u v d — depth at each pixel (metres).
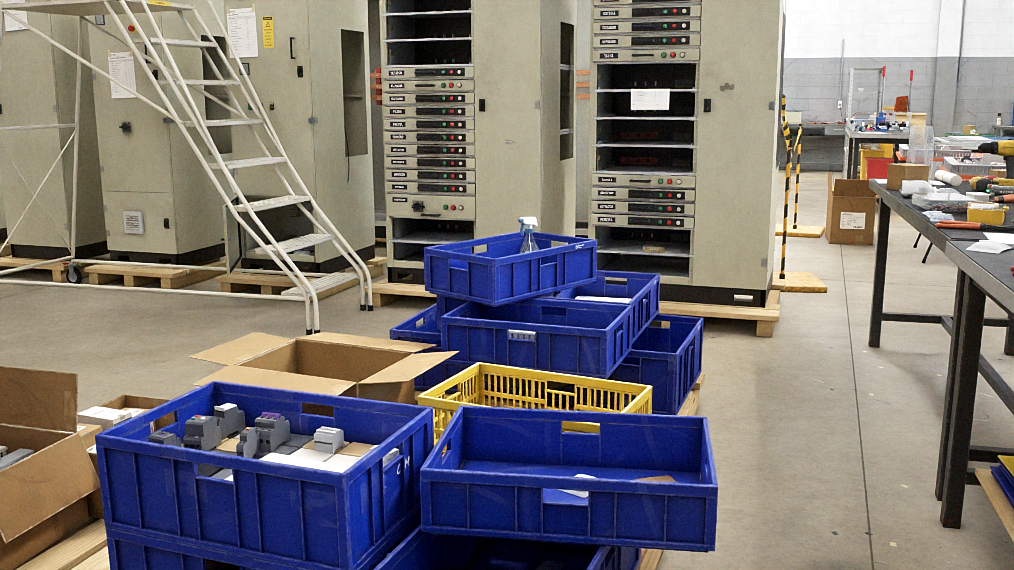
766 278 4.908
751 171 4.804
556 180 5.511
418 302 5.652
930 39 14.294
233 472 1.771
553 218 5.499
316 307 4.830
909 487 2.944
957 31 14.014
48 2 5.017
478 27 5.134
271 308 5.512
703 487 1.768
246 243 5.995
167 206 6.077
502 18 5.079
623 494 1.805
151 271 6.071
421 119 5.359
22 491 2.156
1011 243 2.538
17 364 4.365
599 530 1.829
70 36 6.296
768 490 2.938
